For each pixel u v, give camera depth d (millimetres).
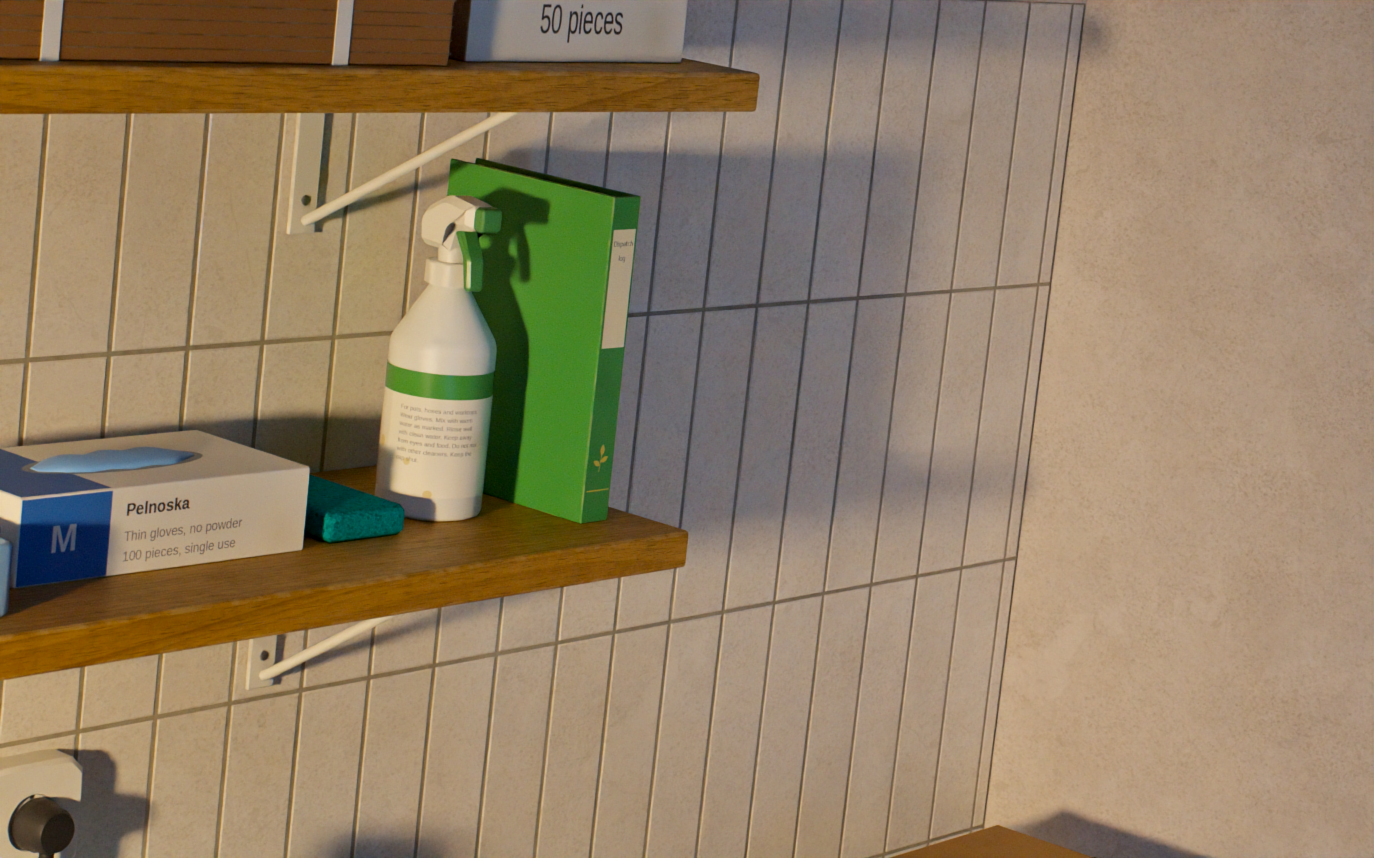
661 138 2771
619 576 2437
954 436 3179
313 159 2461
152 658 2431
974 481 3219
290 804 2570
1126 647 3232
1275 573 3132
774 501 2978
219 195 2403
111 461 2202
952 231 3117
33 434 2309
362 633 2597
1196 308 3168
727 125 2835
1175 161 3174
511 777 2765
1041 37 3175
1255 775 3155
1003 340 3215
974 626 3263
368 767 2629
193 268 2397
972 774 3307
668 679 2905
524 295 2488
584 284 2453
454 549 2344
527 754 2776
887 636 3151
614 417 2475
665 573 2876
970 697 3280
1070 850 3046
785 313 2942
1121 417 3223
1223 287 3150
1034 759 3301
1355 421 3075
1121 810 3244
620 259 2449
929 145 3065
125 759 2428
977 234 3150
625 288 2459
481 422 2423
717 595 2937
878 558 3118
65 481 2148
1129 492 3221
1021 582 3300
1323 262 3086
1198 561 3180
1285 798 3137
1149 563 3212
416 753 2670
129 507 2160
